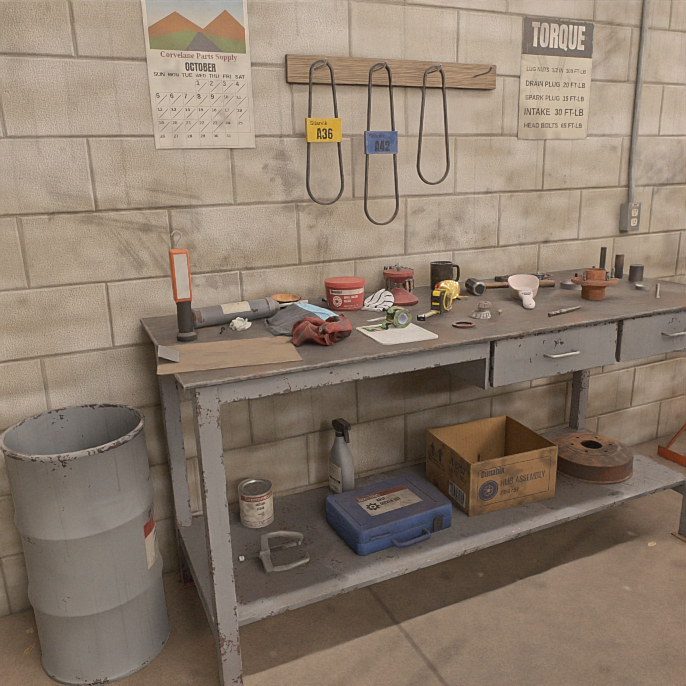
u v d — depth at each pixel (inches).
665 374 117.65
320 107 78.00
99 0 65.44
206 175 74.22
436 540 75.22
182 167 72.87
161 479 80.86
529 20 87.38
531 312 72.17
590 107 95.55
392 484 82.01
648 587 78.85
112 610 64.41
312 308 70.03
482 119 88.12
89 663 65.08
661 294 80.14
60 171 67.70
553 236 98.45
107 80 67.53
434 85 82.93
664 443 119.21
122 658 66.34
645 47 96.00
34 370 71.38
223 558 57.40
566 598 77.30
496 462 79.31
